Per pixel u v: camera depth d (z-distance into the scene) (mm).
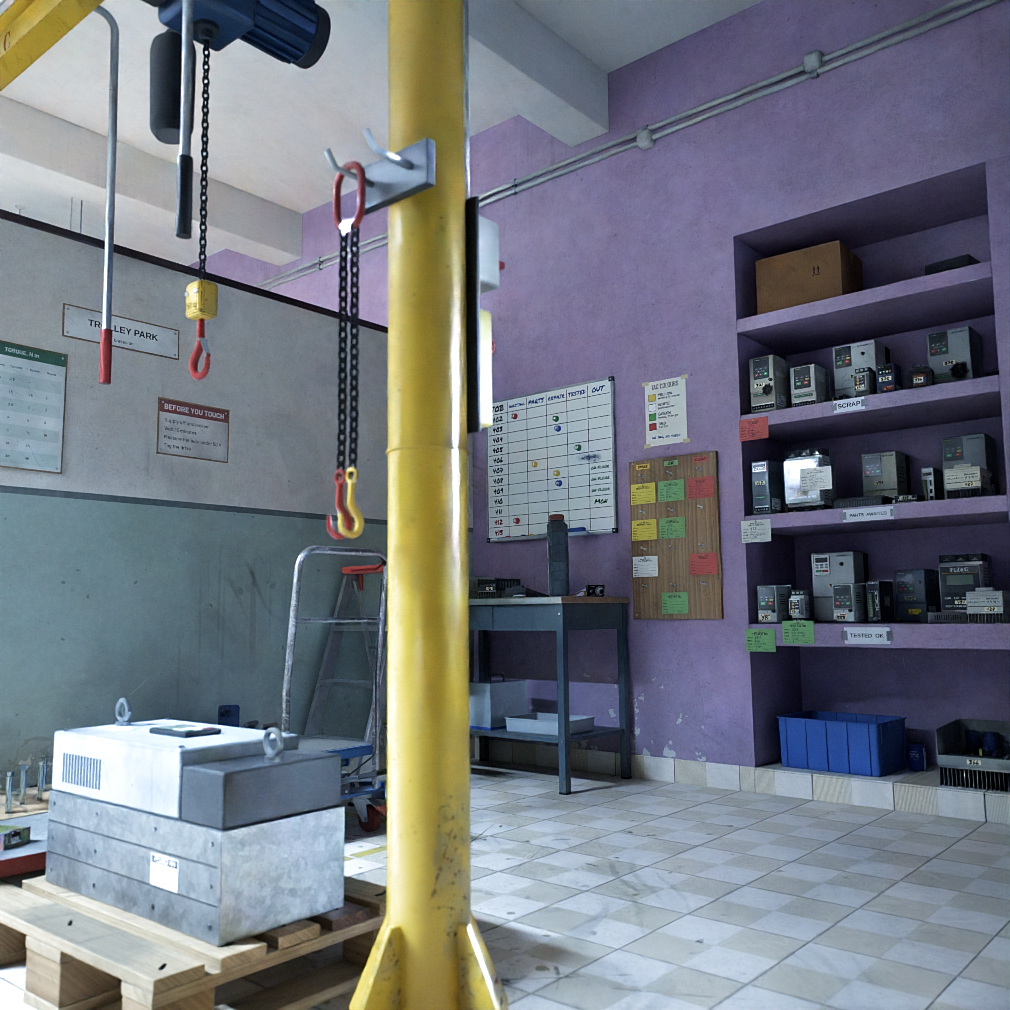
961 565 3634
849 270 3906
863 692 4039
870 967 1943
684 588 4053
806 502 3824
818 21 3878
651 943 2090
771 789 3746
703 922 2227
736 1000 1784
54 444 3278
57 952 1757
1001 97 3399
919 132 3577
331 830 1903
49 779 3180
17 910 1931
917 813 3389
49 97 4736
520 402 4750
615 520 4315
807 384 3847
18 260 3242
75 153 4975
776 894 2440
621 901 2392
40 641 3193
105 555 3389
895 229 4010
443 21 1675
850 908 2323
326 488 4187
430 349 1599
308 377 4161
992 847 2905
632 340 4352
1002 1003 1767
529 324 4769
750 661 3855
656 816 3373
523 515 4680
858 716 3916
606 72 4560
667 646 4109
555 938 2128
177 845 1805
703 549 4008
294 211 6060
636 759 4158
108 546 3400
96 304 3441
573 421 4521
